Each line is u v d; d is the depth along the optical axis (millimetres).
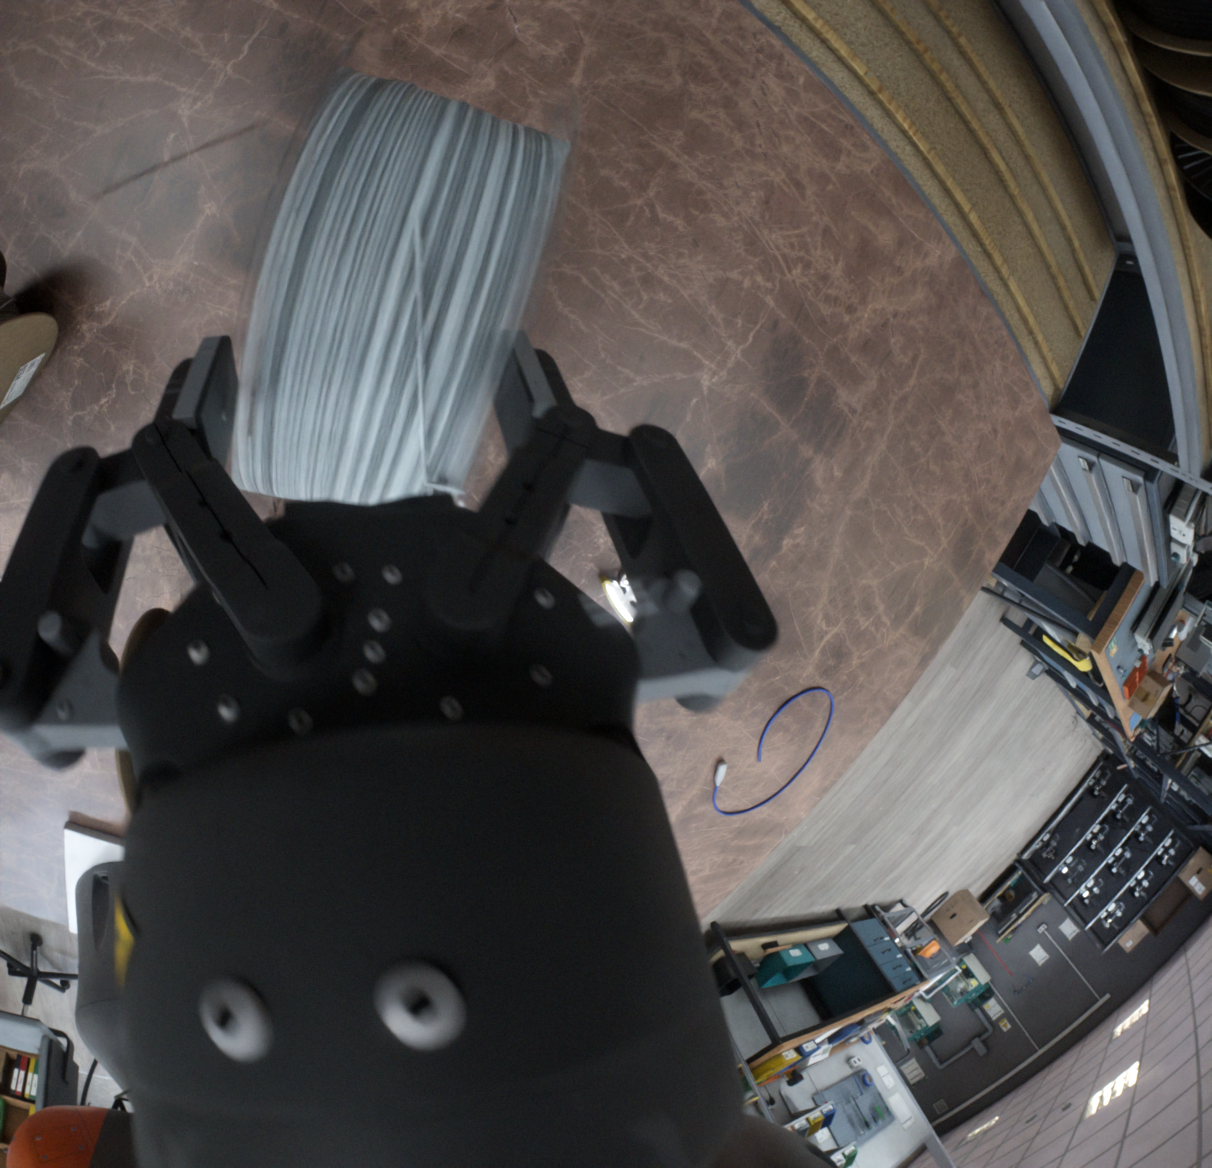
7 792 482
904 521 604
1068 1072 3098
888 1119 2470
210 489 88
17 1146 242
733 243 409
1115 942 3805
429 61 299
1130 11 135
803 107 358
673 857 58
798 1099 2551
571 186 365
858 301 456
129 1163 283
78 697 75
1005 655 2561
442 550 96
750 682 657
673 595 101
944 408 541
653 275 410
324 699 76
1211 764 2120
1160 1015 2209
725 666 97
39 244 285
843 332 469
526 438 133
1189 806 2395
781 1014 3236
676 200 384
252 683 76
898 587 656
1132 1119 1220
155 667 74
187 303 341
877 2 382
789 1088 2623
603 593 540
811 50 417
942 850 3897
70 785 498
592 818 51
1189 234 253
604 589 526
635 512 132
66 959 1941
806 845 2821
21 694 67
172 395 117
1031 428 598
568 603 93
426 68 302
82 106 248
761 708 688
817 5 388
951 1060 5243
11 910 1717
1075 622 1115
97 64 236
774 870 2860
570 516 494
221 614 82
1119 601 990
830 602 631
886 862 3475
